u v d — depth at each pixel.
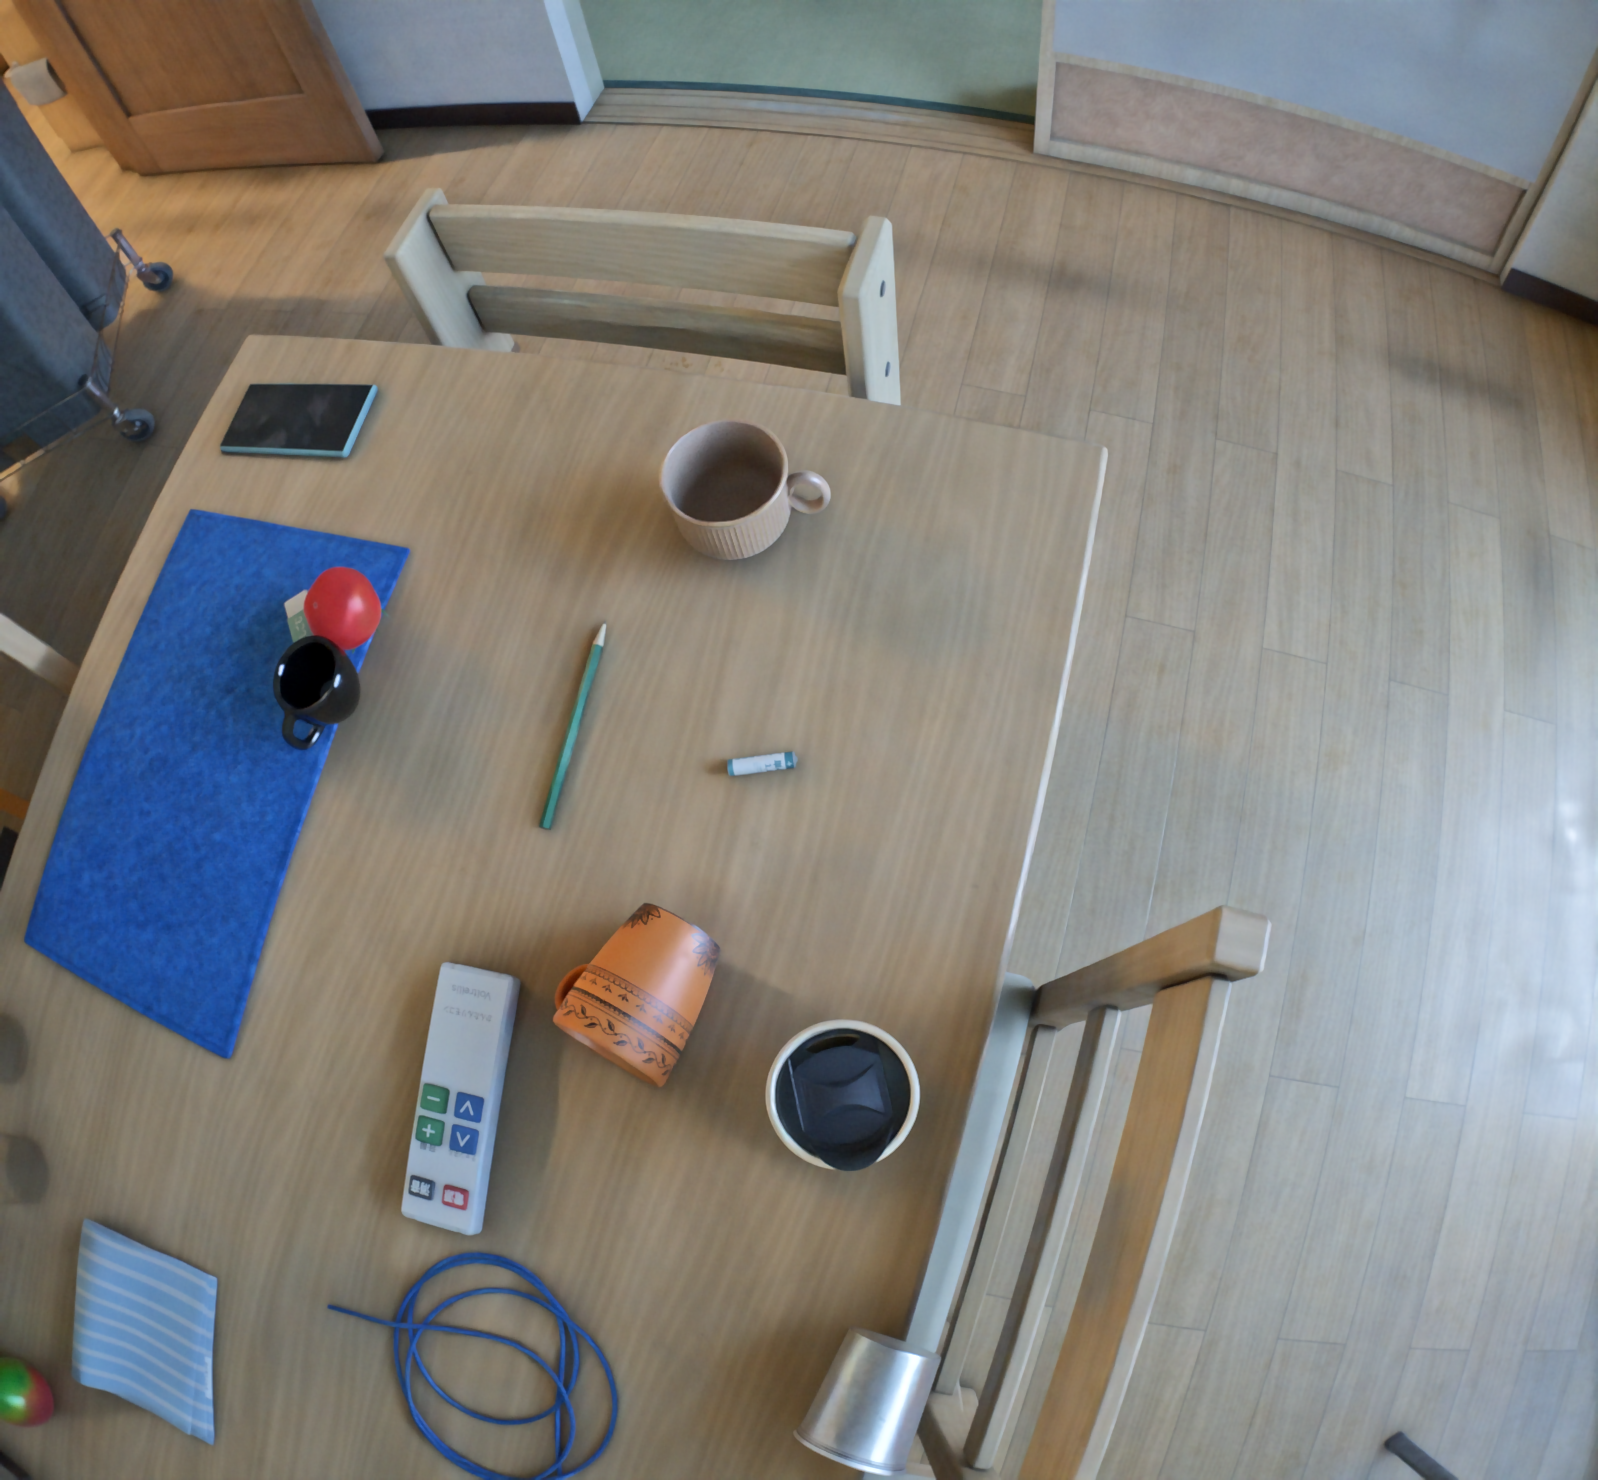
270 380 0.936
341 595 0.756
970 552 0.799
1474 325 1.748
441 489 0.863
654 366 1.826
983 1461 0.651
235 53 1.844
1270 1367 1.178
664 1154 0.663
